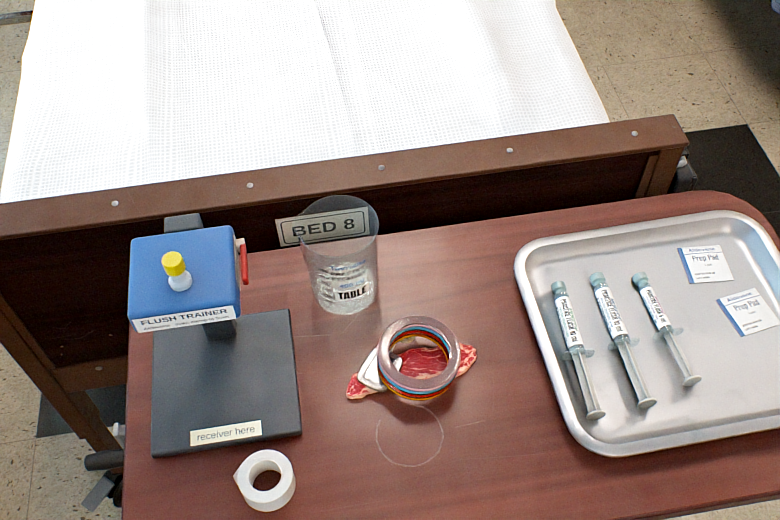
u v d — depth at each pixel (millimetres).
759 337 836
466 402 802
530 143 968
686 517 1493
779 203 1952
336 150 1138
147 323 645
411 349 830
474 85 1210
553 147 963
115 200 928
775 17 2393
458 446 774
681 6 2436
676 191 1031
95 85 1230
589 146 963
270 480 758
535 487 748
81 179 1113
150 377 828
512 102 1181
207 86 1223
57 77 1246
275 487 727
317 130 1161
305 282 897
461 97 1197
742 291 871
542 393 807
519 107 1177
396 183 936
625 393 800
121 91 1217
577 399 796
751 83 2218
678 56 2295
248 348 833
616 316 835
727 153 2058
